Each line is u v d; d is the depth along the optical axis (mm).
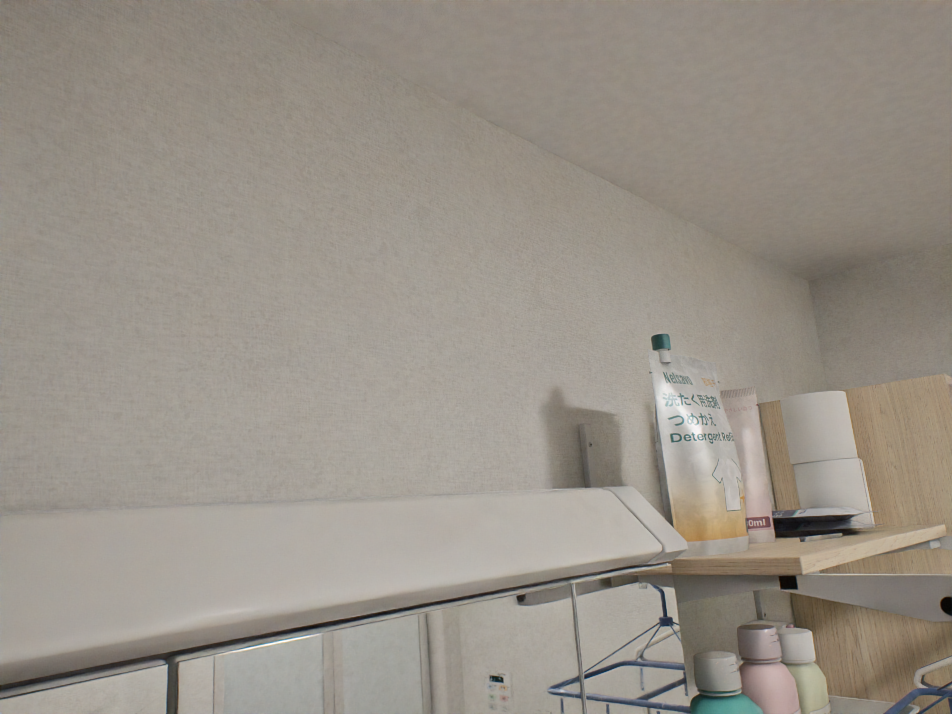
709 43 887
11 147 561
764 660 940
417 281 850
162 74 666
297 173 754
